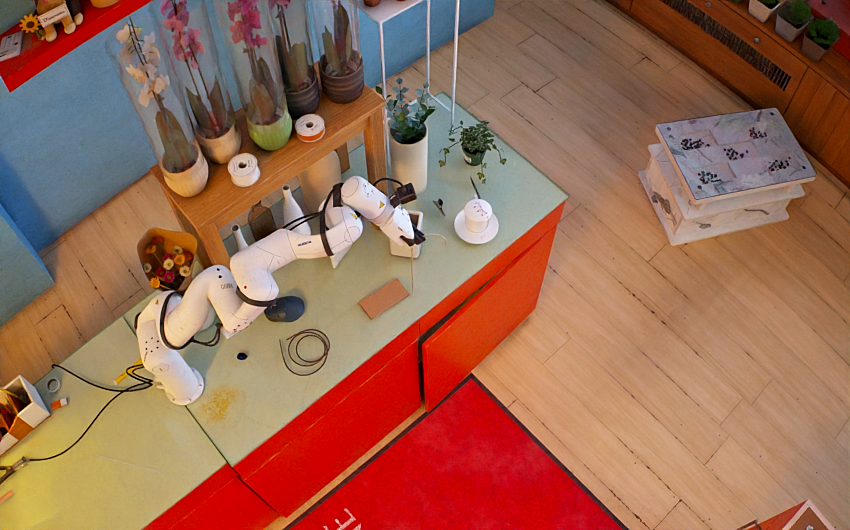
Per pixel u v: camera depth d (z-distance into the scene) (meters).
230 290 1.795
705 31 3.876
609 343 3.244
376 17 1.976
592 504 2.877
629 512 2.861
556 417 3.073
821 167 3.785
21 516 1.932
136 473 2.025
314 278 2.359
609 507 2.874
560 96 3.981
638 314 3.316
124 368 2.192
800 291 3.379
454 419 3.063
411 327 2.318
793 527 1.949
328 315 2.294
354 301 2.319
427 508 2.873
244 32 1.598
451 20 4.052
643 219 3.578
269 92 1.822
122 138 3.412
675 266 3.445
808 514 1.967
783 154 3.332
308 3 3.176
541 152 3.778
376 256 2.401
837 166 3.642
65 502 1.966
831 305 3.340
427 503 2.883
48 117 2.966
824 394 3.102
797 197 3.394
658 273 3.425
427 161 2.596
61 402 2.107
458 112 2.713
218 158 1.883
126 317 2.281
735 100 4.015
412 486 2.918
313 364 2.199
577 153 3.779
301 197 2.516
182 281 2.116
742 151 3.331
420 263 2.389
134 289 3.362
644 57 4.165
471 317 2.609
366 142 2.192
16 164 2.992
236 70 3.678
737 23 3.636
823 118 3.533
